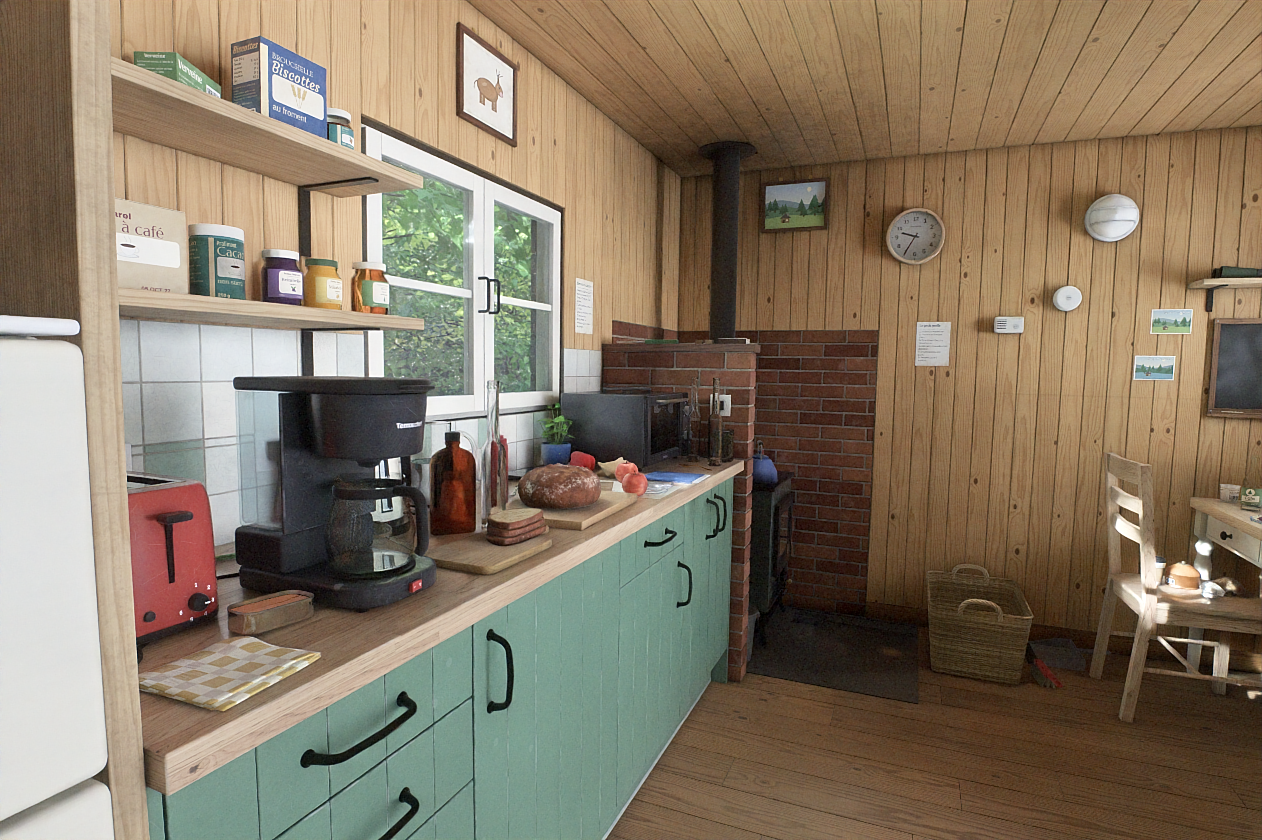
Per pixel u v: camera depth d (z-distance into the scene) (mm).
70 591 489
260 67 1107
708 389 2648
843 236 3326
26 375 458
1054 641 3061
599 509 1563
